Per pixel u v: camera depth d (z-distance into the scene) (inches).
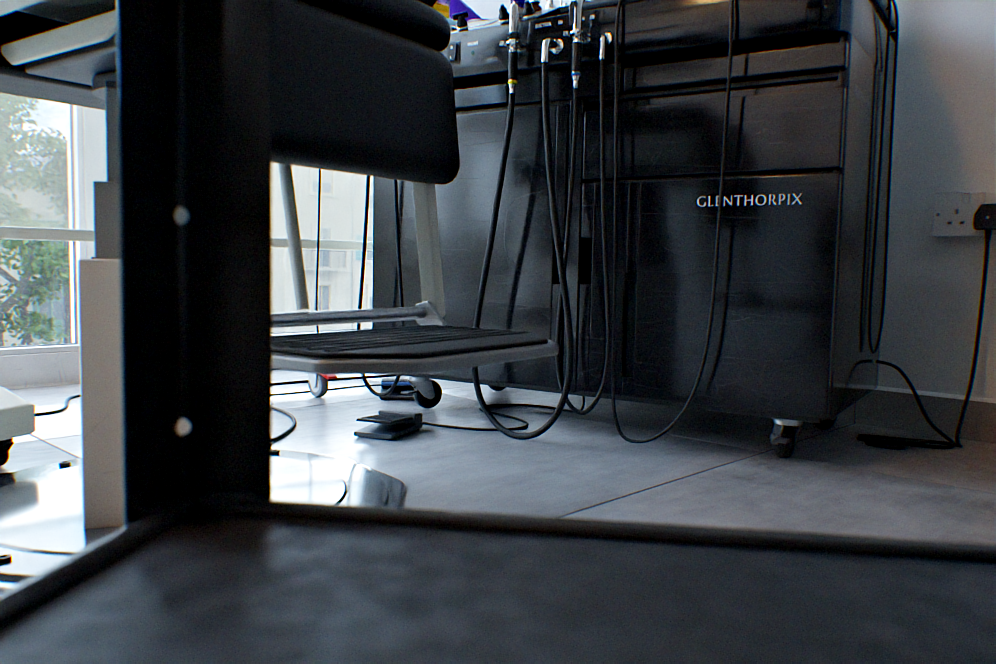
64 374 84.77
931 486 50.90
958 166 65.35
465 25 67.43
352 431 64.06
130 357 16.22
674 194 57.27
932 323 67.19
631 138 58.77
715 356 56.34
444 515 17.06
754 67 53.80
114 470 38.13
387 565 14.83
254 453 18.06
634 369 59.68
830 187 51.68
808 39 52.88
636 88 58.40
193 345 18.06
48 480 45.95
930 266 67.10
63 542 36.03
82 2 39.54
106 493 38.10
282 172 35.73
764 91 54.84
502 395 83.22
